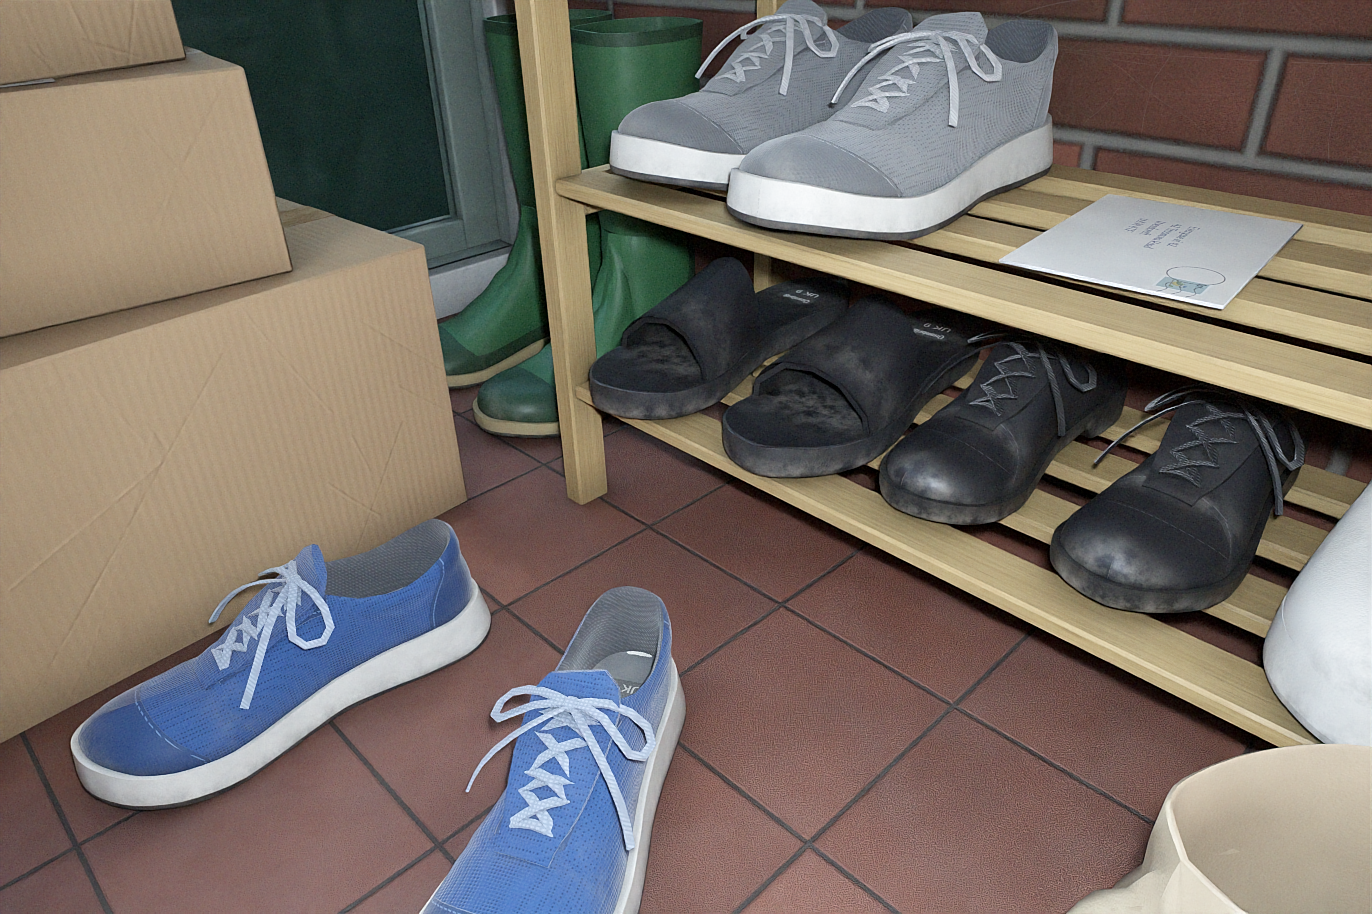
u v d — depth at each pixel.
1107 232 0.555
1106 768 0.580
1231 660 0.492
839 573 0.753
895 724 0.615
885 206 0.537
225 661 0.595
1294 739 0.448
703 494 0.857
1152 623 0.518
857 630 0.694
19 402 0.566
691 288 0.773
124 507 0.632
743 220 0.550
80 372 0.585
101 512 0.622
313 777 0.591
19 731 0.629
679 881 0.522
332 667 0.625
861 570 0.756
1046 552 0.769
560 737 0.508
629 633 0.631
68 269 0.603
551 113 0.681
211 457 0.666
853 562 0.765
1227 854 0.400
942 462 0.589
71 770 0.601
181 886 0.527
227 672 0.590
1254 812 0.388
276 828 0.559
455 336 1.057
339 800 0.575
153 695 0.583
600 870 0.482
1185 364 0.419
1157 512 0.532
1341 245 0.558
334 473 0.746
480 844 0.489
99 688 0.660
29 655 0.618
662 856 0.535
